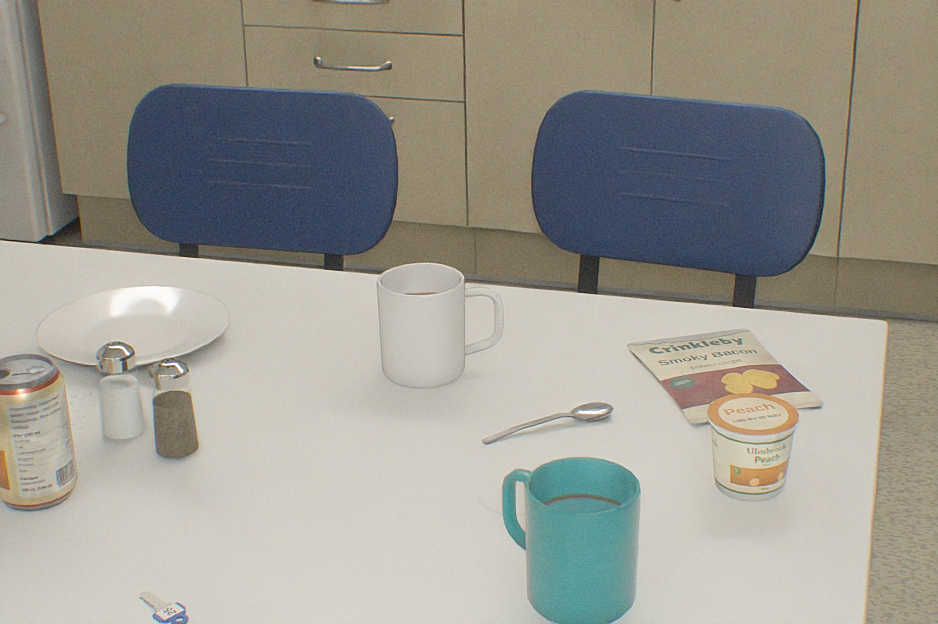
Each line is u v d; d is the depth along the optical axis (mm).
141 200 2244
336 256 2196
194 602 1132
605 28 3180
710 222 2098
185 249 2249
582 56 3216
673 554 1178
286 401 1422
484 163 3371
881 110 3094
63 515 1247
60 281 1694
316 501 1259
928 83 3049
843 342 1514
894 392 3005
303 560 1180
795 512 1229
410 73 3334
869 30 3039
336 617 1111
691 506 1241
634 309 1595
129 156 2238
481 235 3513
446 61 3301
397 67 3337
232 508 1251
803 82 3114
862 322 1555
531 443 1340
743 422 1228
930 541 2521
